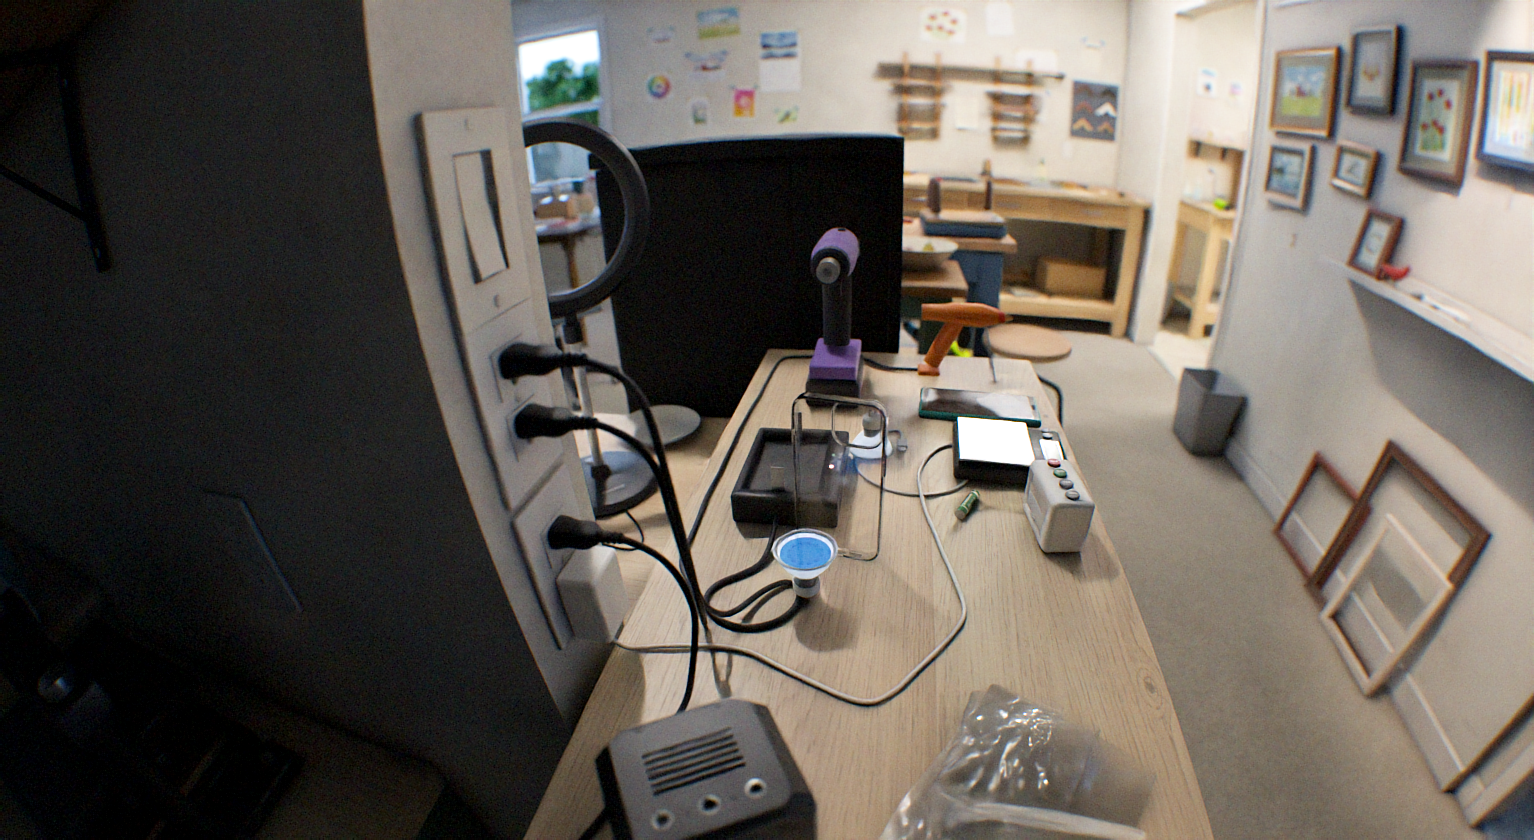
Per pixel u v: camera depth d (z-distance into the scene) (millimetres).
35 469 440
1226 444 2350
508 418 325
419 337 254
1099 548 533
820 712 395
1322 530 1656
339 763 480
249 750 436
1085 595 481
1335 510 1593
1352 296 1494
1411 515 1231
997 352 1999
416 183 234
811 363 772
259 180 218
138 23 167
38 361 324
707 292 980
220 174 217
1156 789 321
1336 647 1391
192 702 454
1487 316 927
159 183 220
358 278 241
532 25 3627
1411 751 1040
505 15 268
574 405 2815
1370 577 1386
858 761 360
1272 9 1630
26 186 171
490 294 297
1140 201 3158
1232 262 2318
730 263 952
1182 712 1298
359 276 241
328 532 342
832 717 391
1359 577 1439
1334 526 1592
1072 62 3385
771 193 889
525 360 311
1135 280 3538
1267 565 1735
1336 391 1605
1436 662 1058
